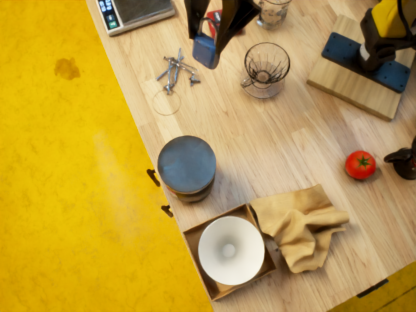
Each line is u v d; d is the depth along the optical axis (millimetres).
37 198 1603
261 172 708
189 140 590
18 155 1661
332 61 762
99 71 1798
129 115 1729
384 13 583
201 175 573
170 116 741
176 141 589
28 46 1839
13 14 1903
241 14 418
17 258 1522
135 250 1543
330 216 615
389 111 732
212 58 468
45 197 1605
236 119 741
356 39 782
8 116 1720
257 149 722
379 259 661
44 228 1564
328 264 658
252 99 755
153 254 1539
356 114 748
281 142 727
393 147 728
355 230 677
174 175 572
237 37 800
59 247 1541
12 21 1889
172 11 796
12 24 1883
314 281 649
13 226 1563
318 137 732
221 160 714
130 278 1509
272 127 737
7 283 1488
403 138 734
